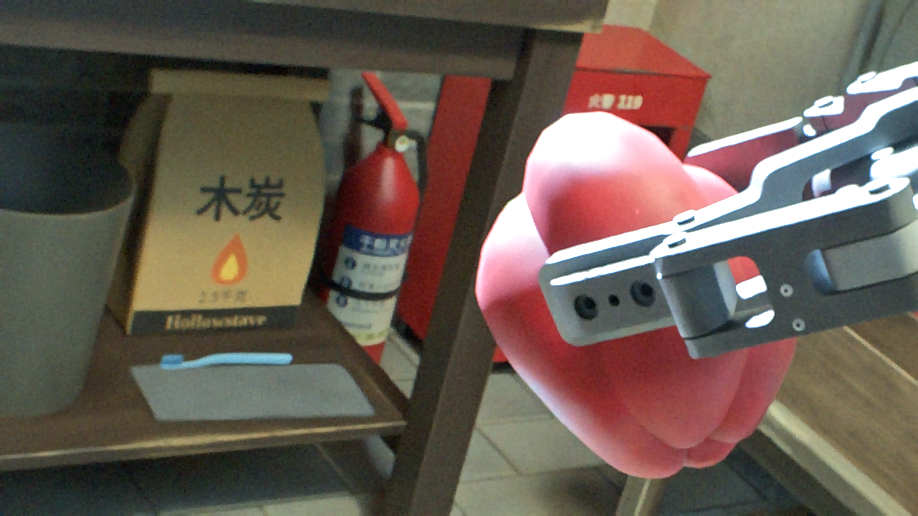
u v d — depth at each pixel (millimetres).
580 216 410
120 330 2246
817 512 2013
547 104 2043
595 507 2610
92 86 2412
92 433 2012
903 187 325
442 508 2309
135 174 2213
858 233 328
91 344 2040
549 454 2712
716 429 423
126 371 2159
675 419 406
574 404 408
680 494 2726
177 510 2272
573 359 407
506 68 2009
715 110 2841
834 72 2618
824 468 1953
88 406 2061
